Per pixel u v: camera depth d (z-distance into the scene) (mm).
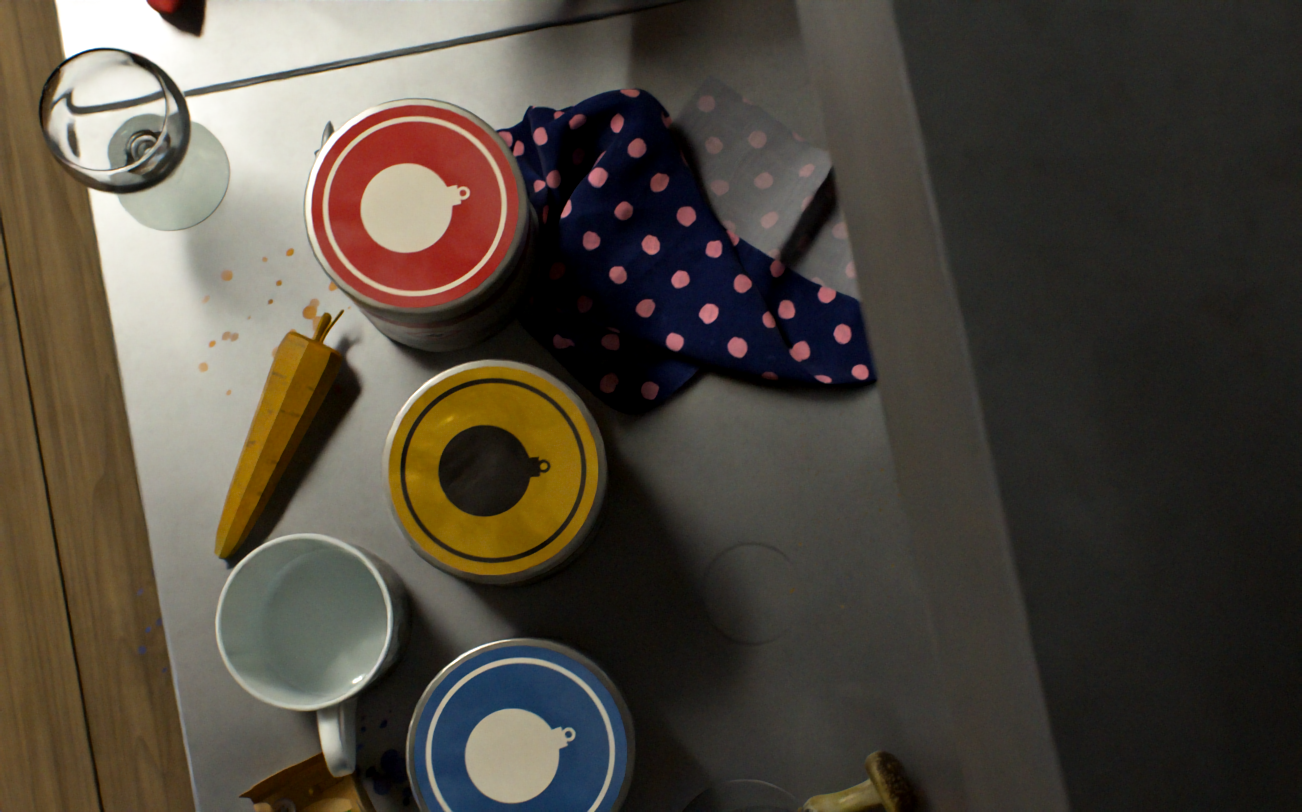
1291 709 198
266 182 1017
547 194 983
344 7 1028
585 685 868
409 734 865
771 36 1030
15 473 1851
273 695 920
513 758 865
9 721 1827
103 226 1013
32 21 1897
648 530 1002
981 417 201
